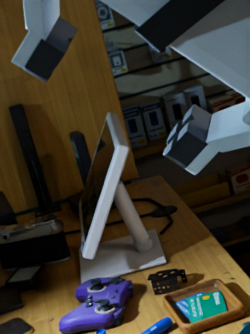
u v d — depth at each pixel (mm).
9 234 1510
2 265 1546
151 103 3553
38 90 1768
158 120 3571
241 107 301
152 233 1521
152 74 3604
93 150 1852
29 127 1797
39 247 1513
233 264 1320
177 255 1413
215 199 3652
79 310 1220
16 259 1530
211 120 305
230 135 291
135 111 3506
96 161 1466
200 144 297
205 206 3627
